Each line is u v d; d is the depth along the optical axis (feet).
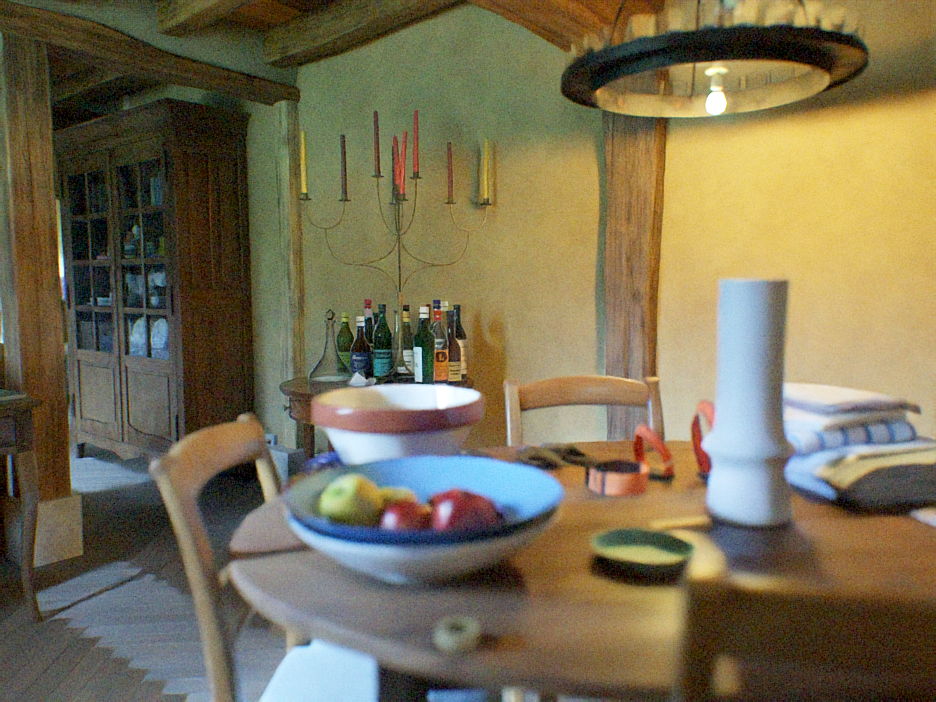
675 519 4.338
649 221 9.019
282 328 13.885
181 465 3.778
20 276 10.367
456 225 10.570
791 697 2.551
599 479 4.822
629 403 6.672
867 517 4.384
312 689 4.383
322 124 13.123
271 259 14.356
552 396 6.620
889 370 7.701
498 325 10.912
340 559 3.293
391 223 12.193
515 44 10.386
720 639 2.278
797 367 8.269
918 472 4.666
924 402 7.526
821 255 8.036
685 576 2.222
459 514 3.326
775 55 5.462
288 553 3.823
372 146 12.354
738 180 8.544
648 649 2.822
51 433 10.752
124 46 11.160
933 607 2.089
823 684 2.591
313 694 4.326
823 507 4.572
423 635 2.934
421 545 3.128
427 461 4.296
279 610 3.233
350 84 12.590
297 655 4.816
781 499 4.210
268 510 4.543
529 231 10.445
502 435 11.005
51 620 8.944
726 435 4.268
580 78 6.309
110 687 7.455
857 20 7.685
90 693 7.355
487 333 11.055
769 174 8.323
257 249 14.625
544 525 3.343
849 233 7.850
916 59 7.383
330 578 3.497
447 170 11.340
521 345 10.668
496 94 10.652
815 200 8.039
